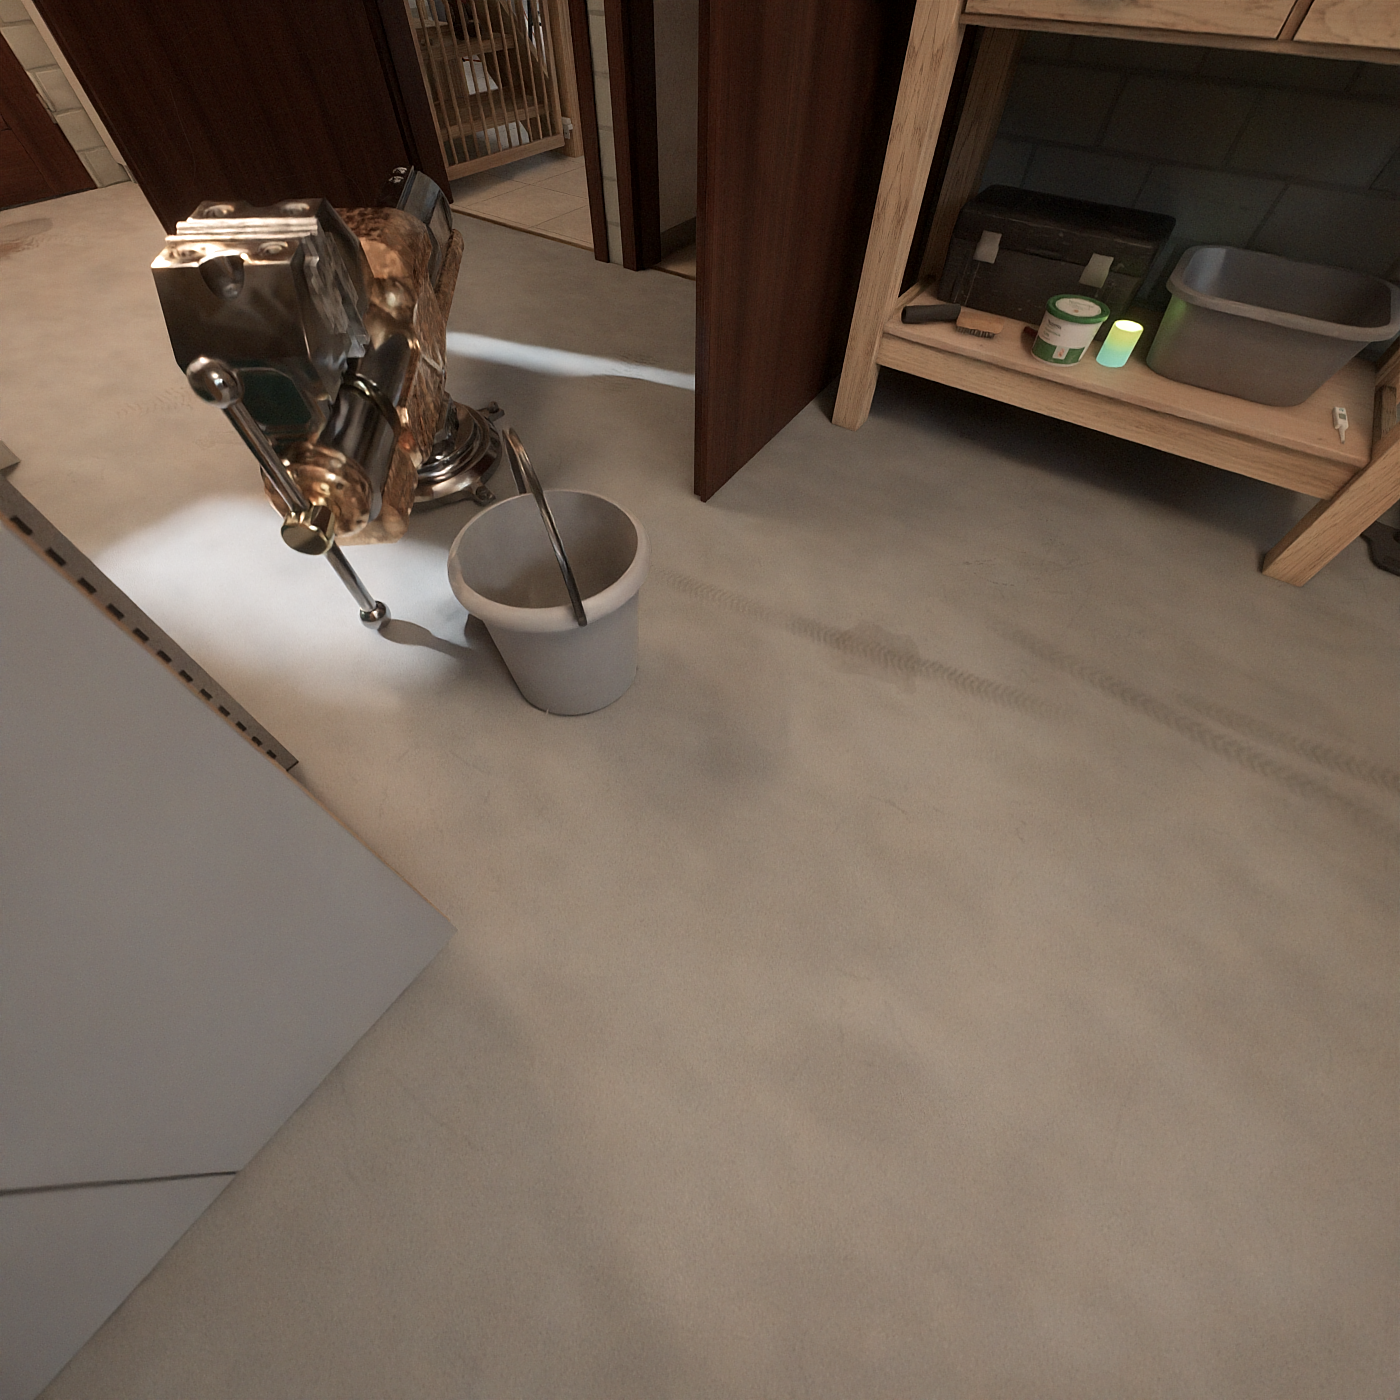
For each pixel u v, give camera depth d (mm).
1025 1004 751
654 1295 595
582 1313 587
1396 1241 622
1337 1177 653
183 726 346
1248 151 1194
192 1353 570
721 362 1130
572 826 888
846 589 1188
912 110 1062
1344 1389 561
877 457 1460
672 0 1767
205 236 790
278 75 1937
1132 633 1123
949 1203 638
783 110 949
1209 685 1052
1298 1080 705
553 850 866
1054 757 963
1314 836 886
